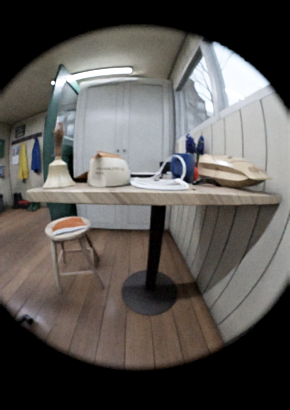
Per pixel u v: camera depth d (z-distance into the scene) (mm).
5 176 1892
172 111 1180
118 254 1040
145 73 1125
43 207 2215
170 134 1250
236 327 218
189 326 377
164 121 1193
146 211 1446
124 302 564
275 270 181
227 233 471
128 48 675
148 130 1225
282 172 198
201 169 438
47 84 1004
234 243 413
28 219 1545
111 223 1475
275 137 200
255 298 212
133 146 1266
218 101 451
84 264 864
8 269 545
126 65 963
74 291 588
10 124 1686
